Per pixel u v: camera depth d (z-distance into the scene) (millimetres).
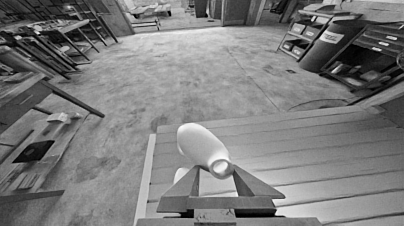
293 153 463
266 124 564
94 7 3983
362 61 1949
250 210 70
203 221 64
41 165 1068
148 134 1450
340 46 1787
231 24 5150
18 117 884
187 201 74
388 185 379
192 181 107
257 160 451
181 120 1580
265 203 70
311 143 488
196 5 6239
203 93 1959
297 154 460
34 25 2444
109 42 4256
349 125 539
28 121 1701
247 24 5091
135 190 1048
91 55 3431
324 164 431
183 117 1615
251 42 3554
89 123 1620
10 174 971
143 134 1454
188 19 6653
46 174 1012
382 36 1376
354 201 356
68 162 1254
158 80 2307
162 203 77
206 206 71
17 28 3367
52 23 2958
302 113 601
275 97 1807
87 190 1066
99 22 4406
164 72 2519
